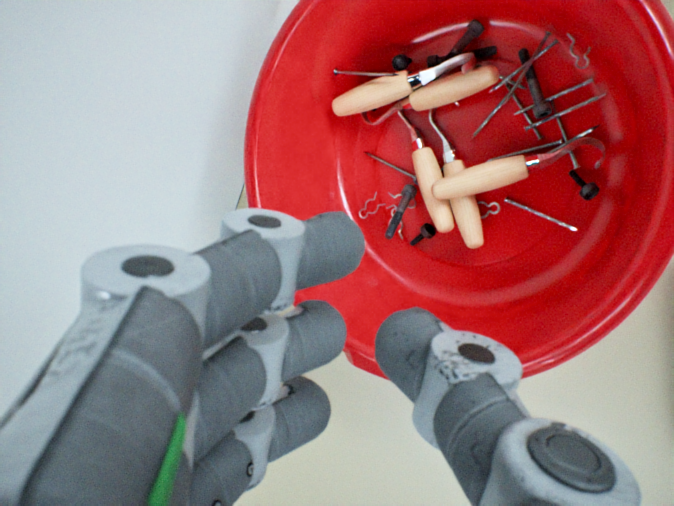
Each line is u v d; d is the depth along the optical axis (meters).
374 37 0.566
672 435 0.505
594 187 0.491
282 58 0.517
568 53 0.511
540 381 0.560
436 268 0.601
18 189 0.468
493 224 0.563
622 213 0.491
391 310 0.571
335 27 0.526
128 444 0.063
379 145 0.618
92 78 0.475
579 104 0.503
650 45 0.363
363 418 0.673
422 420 0.152
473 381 0.138
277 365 0.147
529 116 0.533
